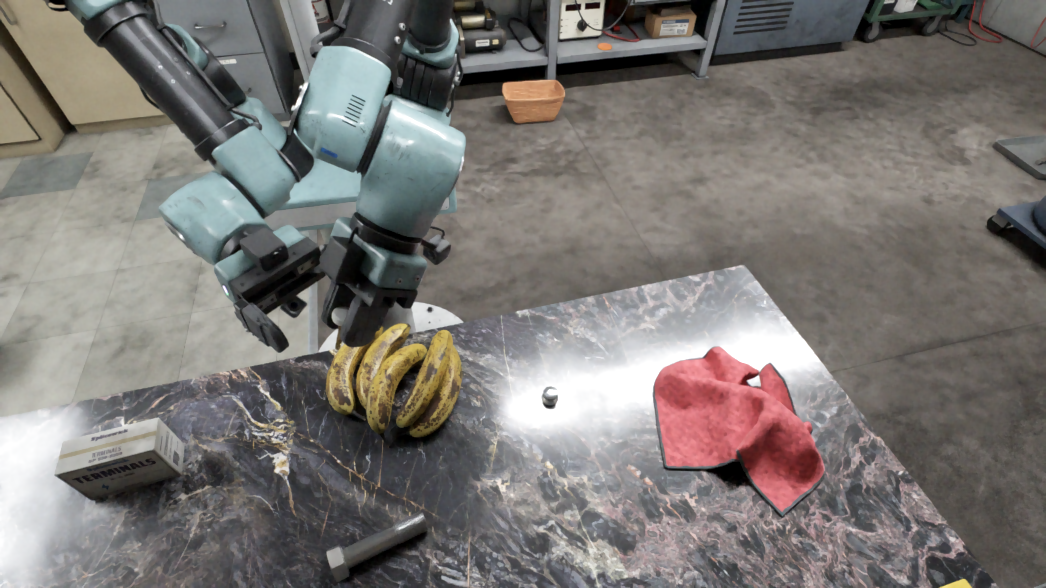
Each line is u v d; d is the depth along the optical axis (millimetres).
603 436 815
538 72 3265
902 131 2868
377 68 466
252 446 795
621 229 2293
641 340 940
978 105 3072
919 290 2077
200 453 787
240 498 743
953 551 710
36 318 1918
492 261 2149
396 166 473
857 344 1895
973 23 3891
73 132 2738
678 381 843
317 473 769
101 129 2738
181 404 841
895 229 2321
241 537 709
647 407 850
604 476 772
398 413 791
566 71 3279
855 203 2440
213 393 855
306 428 816
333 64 456
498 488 758
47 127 2596
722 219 2349
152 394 852
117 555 691
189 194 593
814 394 871
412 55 966
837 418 842
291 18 970
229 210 592
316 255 600
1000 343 1908
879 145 2771
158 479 753
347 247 496
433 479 766
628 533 720
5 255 2130
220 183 603
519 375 887
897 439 1649
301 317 1939
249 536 710
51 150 2607
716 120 2917
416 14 868
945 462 1601
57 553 692
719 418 805
